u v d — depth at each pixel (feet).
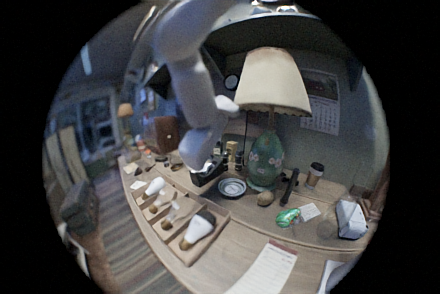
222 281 0.319
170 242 0.554
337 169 0.903
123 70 4.918
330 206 0.630
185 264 0.353
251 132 1.661
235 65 1.366
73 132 1.990
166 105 3.004
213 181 1.325
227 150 1.835
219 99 0.721
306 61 0.661
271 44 0.754
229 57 1.339
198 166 0.723
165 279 1.280
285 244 0.486
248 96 0.648
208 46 0.988
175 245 0.540
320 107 0.860
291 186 0.733
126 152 3.942
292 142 1.345
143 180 1.300
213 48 1.074
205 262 0.448
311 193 0.912
